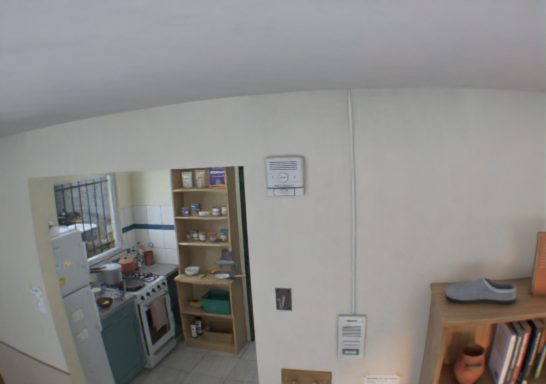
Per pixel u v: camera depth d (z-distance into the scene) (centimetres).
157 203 419.0
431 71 82.4
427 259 118.9
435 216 116.3
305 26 49.4
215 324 416.6
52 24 34.8
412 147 115.3
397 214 119.7
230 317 377.9
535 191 104.8
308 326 133.7
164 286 381.2
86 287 257.7
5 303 188.6
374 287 125.2
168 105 135.5
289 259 131.8
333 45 60.8
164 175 411.3
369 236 123.2
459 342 118.1
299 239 129.8
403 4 38.6
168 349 378.9
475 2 34.3
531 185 105.0
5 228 175.5
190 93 111.0
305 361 136.3
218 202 397.2
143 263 427.3
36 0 27.1
